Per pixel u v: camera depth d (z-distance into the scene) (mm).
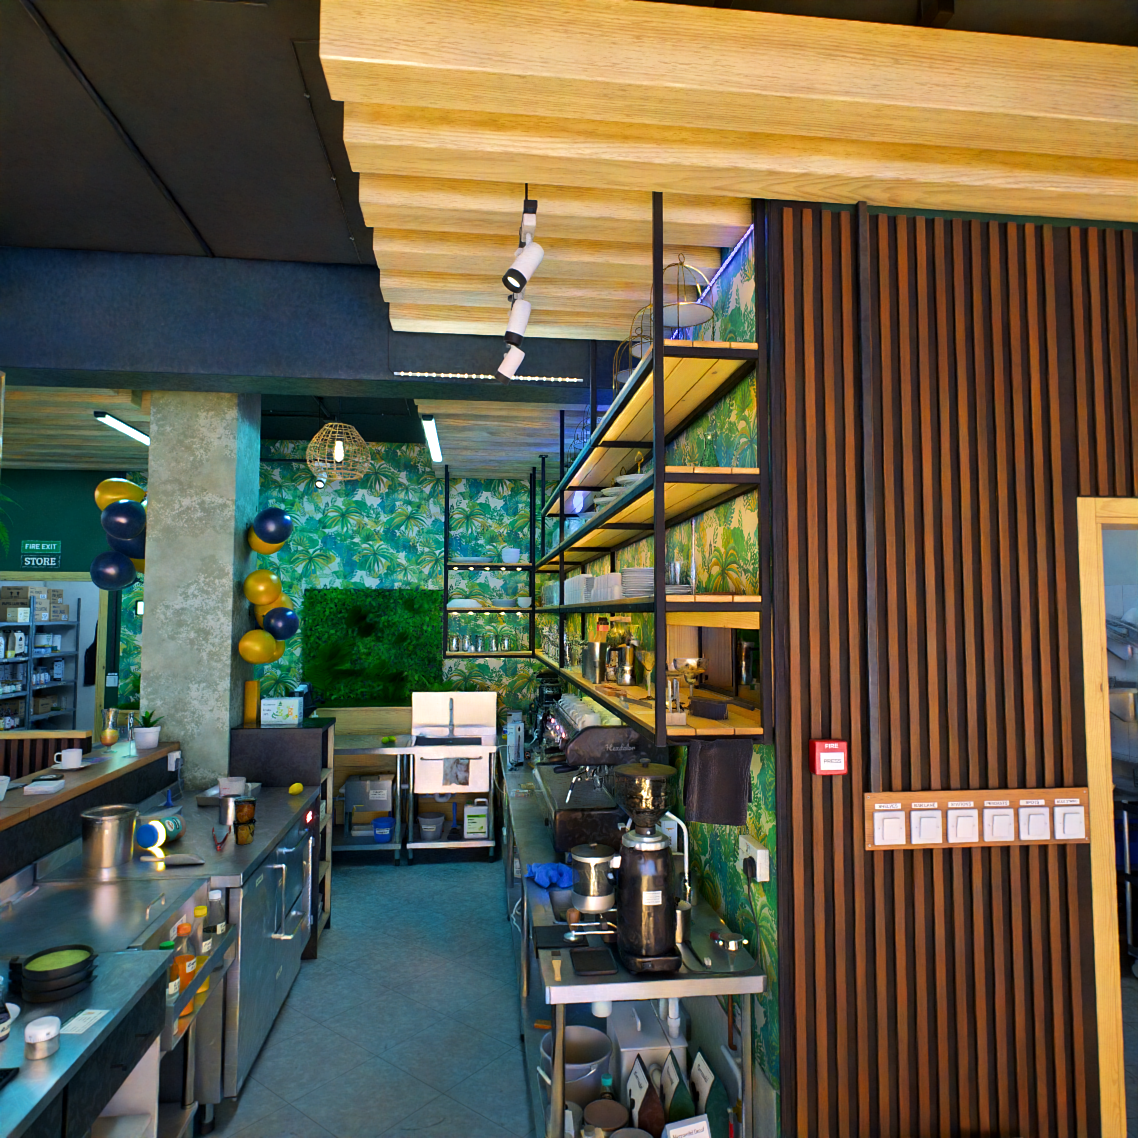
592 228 2307
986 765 2119
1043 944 2110
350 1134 2697
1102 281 2255
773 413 2108
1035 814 2085
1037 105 1780
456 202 2195
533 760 5075
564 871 2781
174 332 3169
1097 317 2233
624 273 2614
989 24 1938
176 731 4027
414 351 3275
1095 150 1915
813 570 2089
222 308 3197
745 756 1997
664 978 2055
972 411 2183
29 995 1822
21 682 8475
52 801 2804
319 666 6070
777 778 2047
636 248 2545
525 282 2001
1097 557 2198
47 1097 1483
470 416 4508
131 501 4067
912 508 2132
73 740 3714
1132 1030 3385
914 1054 2050
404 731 6226
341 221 2919
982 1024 2064
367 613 6539
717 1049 2526
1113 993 2121
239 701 4242
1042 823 2089
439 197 2191
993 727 2119
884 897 2068
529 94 1714
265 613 4378
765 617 2090
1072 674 2168
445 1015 3498
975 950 2074
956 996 2062
